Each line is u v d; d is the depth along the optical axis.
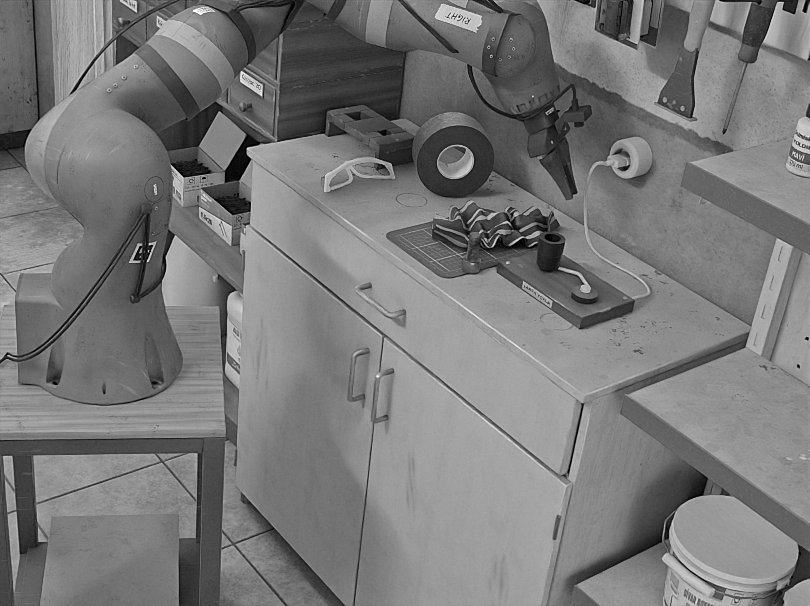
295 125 2.456
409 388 2.124
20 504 2.359
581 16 2.126
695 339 1.926
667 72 2.002
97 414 1.925
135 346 1.943
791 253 1.816
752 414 1.761
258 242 2.435
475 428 1.997
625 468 1.926
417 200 2.252
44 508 2.739
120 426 1.905
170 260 3.125
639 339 1.908
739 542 1.830
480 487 2.024
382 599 2.374
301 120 2.459
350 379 2.205
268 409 2.571
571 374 1.802
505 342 1.875
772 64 1.838
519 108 1.967
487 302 1.958
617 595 1.934
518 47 1.879
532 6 1.915
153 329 1.965
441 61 2.460
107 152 1.774
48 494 2.780
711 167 1.593
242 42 1.927
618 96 2.101
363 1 1.915
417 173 2.354
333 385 2.331
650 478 1.990
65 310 1.913
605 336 1.905
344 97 2.498
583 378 1.796
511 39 1.870
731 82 1.905
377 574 2.367
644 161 2.062
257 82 2.443
